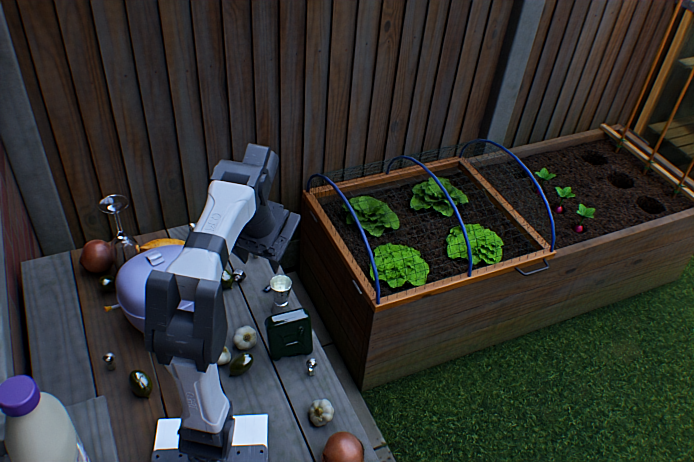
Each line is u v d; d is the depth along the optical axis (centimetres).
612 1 239.7
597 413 220.2
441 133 249.3
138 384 115.2
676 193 248.1
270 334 117.8
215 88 192.9
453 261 213.5
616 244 226.0
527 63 242.8
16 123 169.9
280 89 202.4
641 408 223.0
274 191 231.6
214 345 78.9
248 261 145.8
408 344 210.7
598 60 260.0
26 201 187.0
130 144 193.1
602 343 244.2
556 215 236.5
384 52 210.4
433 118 240.8
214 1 175.0
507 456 205.5
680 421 219.8
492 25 222.6
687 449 211.5
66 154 186.2
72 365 121.4
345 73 209.8
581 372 233.1
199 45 181.0
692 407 224.6
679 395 228.2
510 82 240.7
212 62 186.7
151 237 149.5
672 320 255.9
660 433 215.7
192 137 201.0
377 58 210.4
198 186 215.0
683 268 268.3
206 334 77.2
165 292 75.8
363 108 223.1
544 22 232.7
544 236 227.6
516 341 241.8
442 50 220.1
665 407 223.9
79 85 173.9
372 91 219.4
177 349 78.9
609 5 240.2
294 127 215.6
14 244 150.3
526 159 263.2
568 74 256.6
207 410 91.3
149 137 193.9
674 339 248.3
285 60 196.2
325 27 195.2
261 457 108.2
